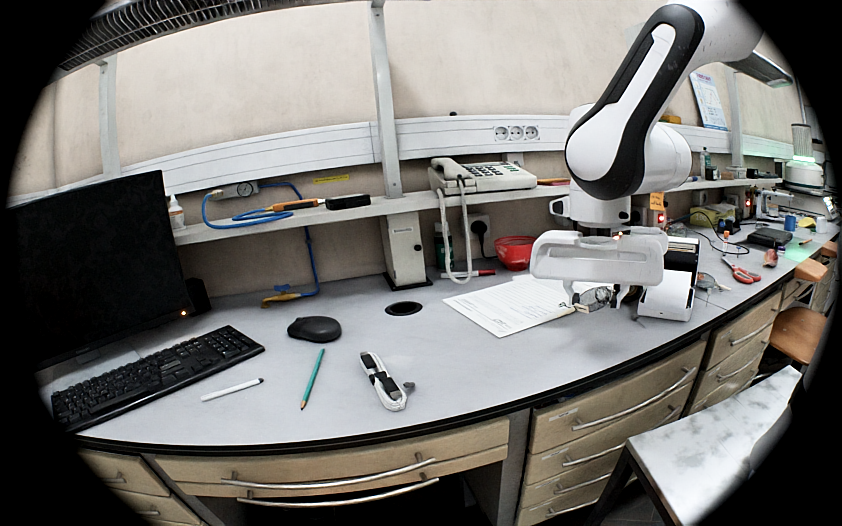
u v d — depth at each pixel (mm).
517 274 882
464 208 775
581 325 584
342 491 421
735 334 588
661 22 230
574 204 475
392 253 836
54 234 404
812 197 1046
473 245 1052
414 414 409
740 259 749
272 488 351
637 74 271
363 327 672
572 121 446
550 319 617
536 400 425
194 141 800
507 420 451
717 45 211
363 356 526
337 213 720
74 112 653
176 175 757
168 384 445
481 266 975
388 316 714
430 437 432
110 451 399
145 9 340
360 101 884
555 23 944
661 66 246
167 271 611
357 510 915
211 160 774
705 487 244
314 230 937
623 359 458
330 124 881
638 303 628
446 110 942
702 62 230
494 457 467
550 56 968
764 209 1164
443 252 948
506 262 894
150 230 576
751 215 1203
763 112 1326
